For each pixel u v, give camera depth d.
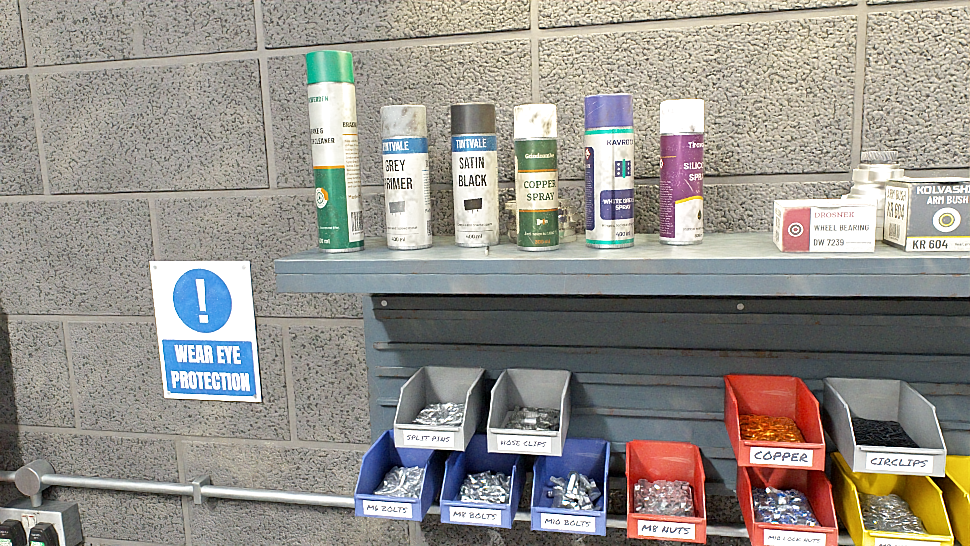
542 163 0.904
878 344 1.026
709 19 1.018
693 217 0.925
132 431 1.346
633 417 1.121
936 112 0.972
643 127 1.057
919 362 1.018
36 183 1.301
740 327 1.063
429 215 0.997
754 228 1.047
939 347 1.009
